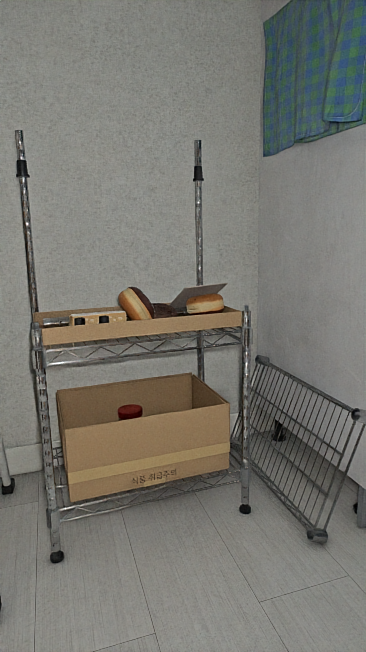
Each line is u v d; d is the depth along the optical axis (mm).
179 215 1204
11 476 1181
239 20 1158
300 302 1097
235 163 1226
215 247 1253
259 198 1261
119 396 1118
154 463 920
